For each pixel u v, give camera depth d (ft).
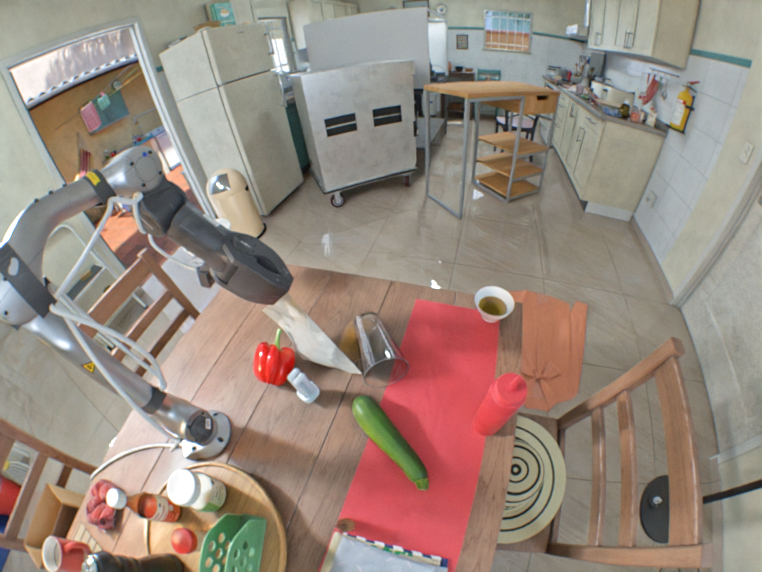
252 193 7.733
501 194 8.080
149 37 4.333
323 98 5.797
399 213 7.697
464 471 1.410
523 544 1.699
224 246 1.251
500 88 5.452
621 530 1.063
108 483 1.265
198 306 6.022
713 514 1.937
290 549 1.175
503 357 1.874
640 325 4.510
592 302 5.044
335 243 7.028
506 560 2.524
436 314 2.182
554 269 5.762
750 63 1.506
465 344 1.977
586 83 8.452
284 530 1.195
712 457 2.479
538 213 7.280
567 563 2.313
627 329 4.504
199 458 1.532
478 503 1.281
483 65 12.406
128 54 12.040
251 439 1.627
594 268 5.674
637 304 4.853
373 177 7.796
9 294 0.465
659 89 4.548
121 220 10.874
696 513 0.640
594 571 2.131
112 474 1.390
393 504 1.329
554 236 6.542
